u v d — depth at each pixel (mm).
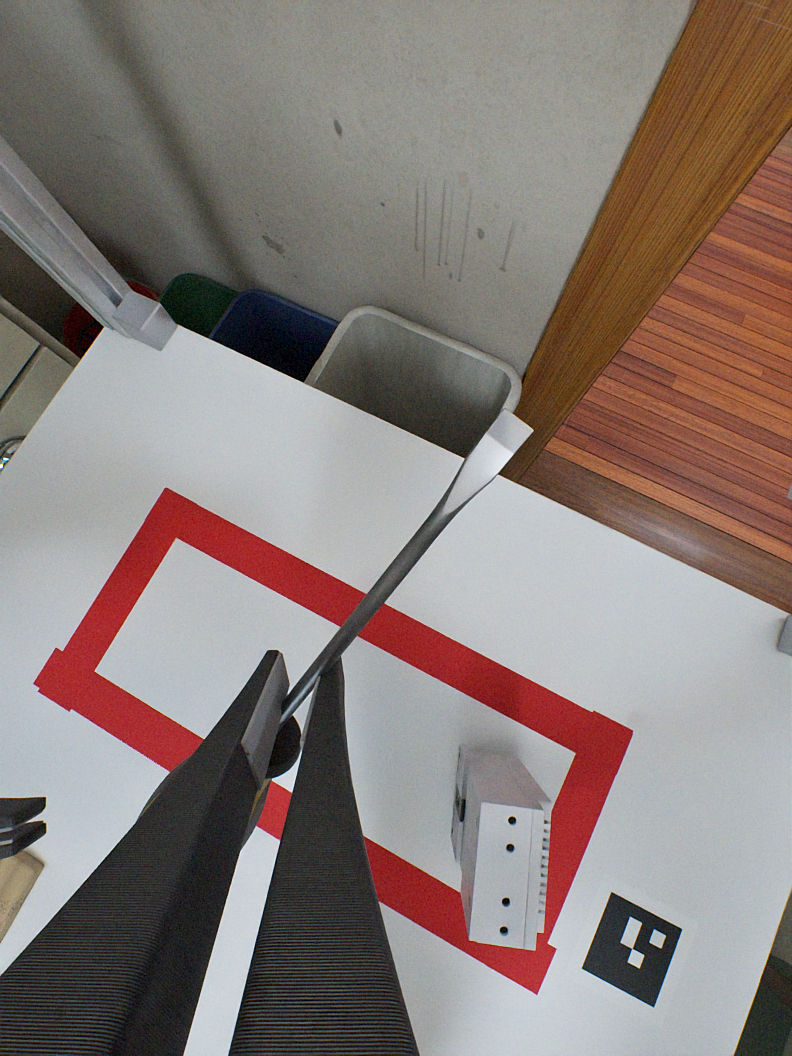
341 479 420
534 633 388
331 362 835
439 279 726
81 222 1125
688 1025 326
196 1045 331
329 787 83
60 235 356
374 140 553
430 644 388
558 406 865
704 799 358
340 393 935
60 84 707
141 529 415
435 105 481
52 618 400
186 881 71
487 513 410
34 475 429
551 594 394
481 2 382
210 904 78
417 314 838
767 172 1559
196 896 73
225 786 87
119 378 448
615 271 545
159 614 399
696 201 432
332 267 827
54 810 368
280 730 132
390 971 58
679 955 336
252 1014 54
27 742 379
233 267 989
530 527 407
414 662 385
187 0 494
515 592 395
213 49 536
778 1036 1046
